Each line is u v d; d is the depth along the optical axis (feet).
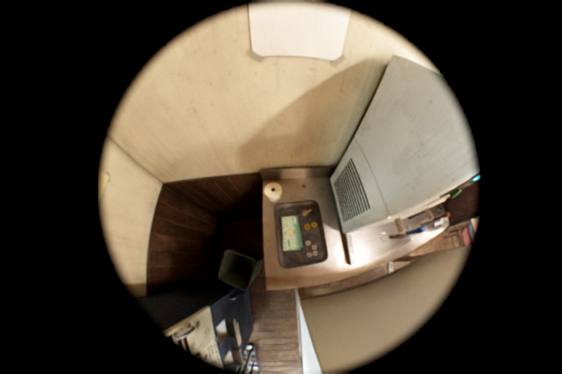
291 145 1.514
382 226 1.793
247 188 2.440
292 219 1.815
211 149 1.374
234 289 2.243
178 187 2.060
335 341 0.542
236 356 1.002
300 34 0.439
